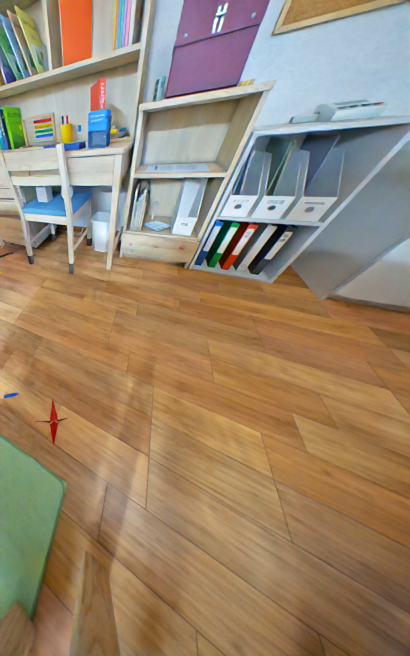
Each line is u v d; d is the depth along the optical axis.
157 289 1.045
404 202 0.657
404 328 0.731
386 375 0.617
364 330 0.742
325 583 0.363
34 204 1.171
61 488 0.494
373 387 0.596
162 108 0.839
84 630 0.207
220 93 0.659
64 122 1.219
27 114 1.293
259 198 0.826
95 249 1.441
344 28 0.654
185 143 1.014
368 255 0.726
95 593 0.287
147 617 0.356
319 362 0.669
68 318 0.949
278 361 0.686
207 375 0.674
